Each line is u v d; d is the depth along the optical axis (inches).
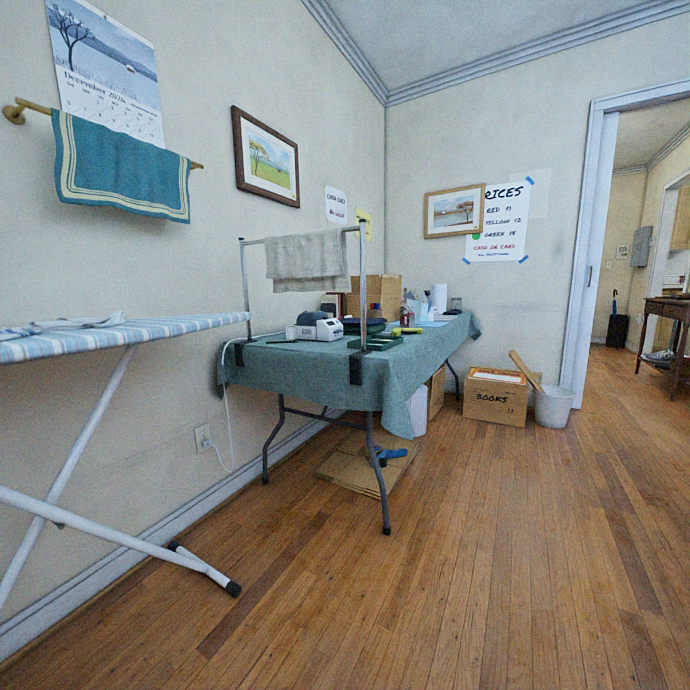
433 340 52.50
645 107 71.74
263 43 53.44
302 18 61.66
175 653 30.99
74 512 34.81
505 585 37.48
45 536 32.62
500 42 76.49
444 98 90.21
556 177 80.42
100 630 33.17
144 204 35.34
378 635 32.39
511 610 34.50
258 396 59.53
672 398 93.32
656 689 26.95
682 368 93.04
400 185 101.46
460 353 101.56
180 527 46.20
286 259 42.33
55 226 31.49
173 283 43.07
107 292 36.12
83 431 28.60
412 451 67.54
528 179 83.52
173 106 40.94
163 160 37.13
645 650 30.01
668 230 138.60
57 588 33.68
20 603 31.10
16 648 30.53
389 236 106.56
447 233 95.90
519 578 38.32
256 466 59.64
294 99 61.64
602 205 77.97
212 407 50.43
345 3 65.08
